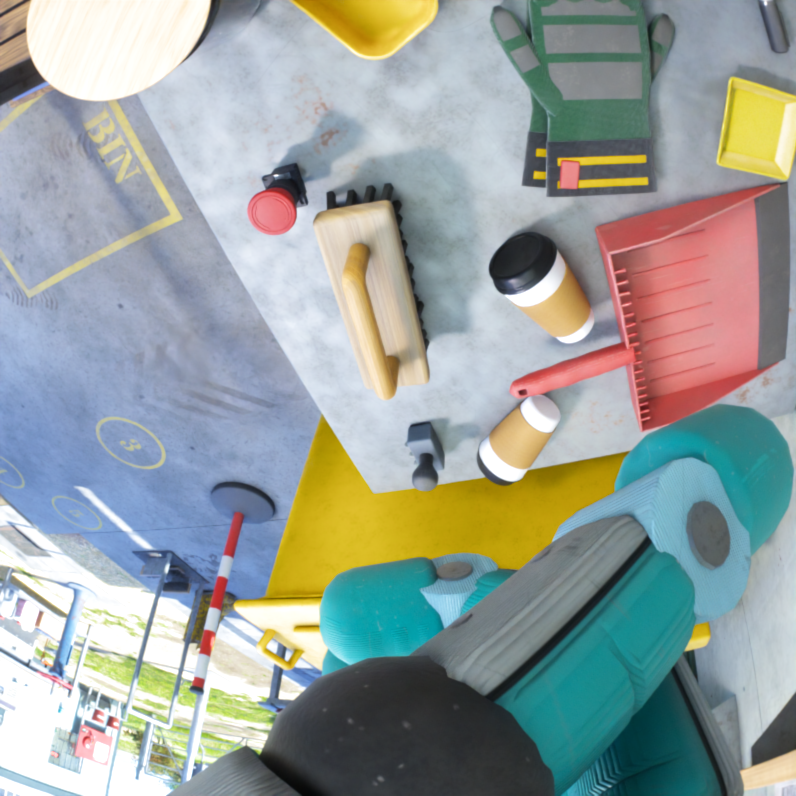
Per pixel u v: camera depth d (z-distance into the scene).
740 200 0.397
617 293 0.453
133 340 1.756
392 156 0.432
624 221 0.447
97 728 7.914
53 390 1.985
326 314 0.558
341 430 0.684
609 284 0.490
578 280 0.503
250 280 0.533
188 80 0.384
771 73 0.317
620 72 0.338
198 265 1.527
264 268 0.522
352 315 0.420
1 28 0.693
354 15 0.341
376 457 0.716
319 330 0.574
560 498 0.764
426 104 0.397
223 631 3.828
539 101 0.368
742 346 0.528
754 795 0.646
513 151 0.419
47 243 1.475
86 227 1.435
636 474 0.060
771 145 0.362
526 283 0.438
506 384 0.607
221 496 2.315
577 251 0.481
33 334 1.765
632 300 0.508
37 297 1.636
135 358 1.817
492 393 0.619
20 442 2.297
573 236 0.470
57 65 0.241
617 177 0.402
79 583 3.617
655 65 0.335
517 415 0.596
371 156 0.434
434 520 0.816
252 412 1.967
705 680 1.209
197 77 0.383
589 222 0.458
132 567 3.161
